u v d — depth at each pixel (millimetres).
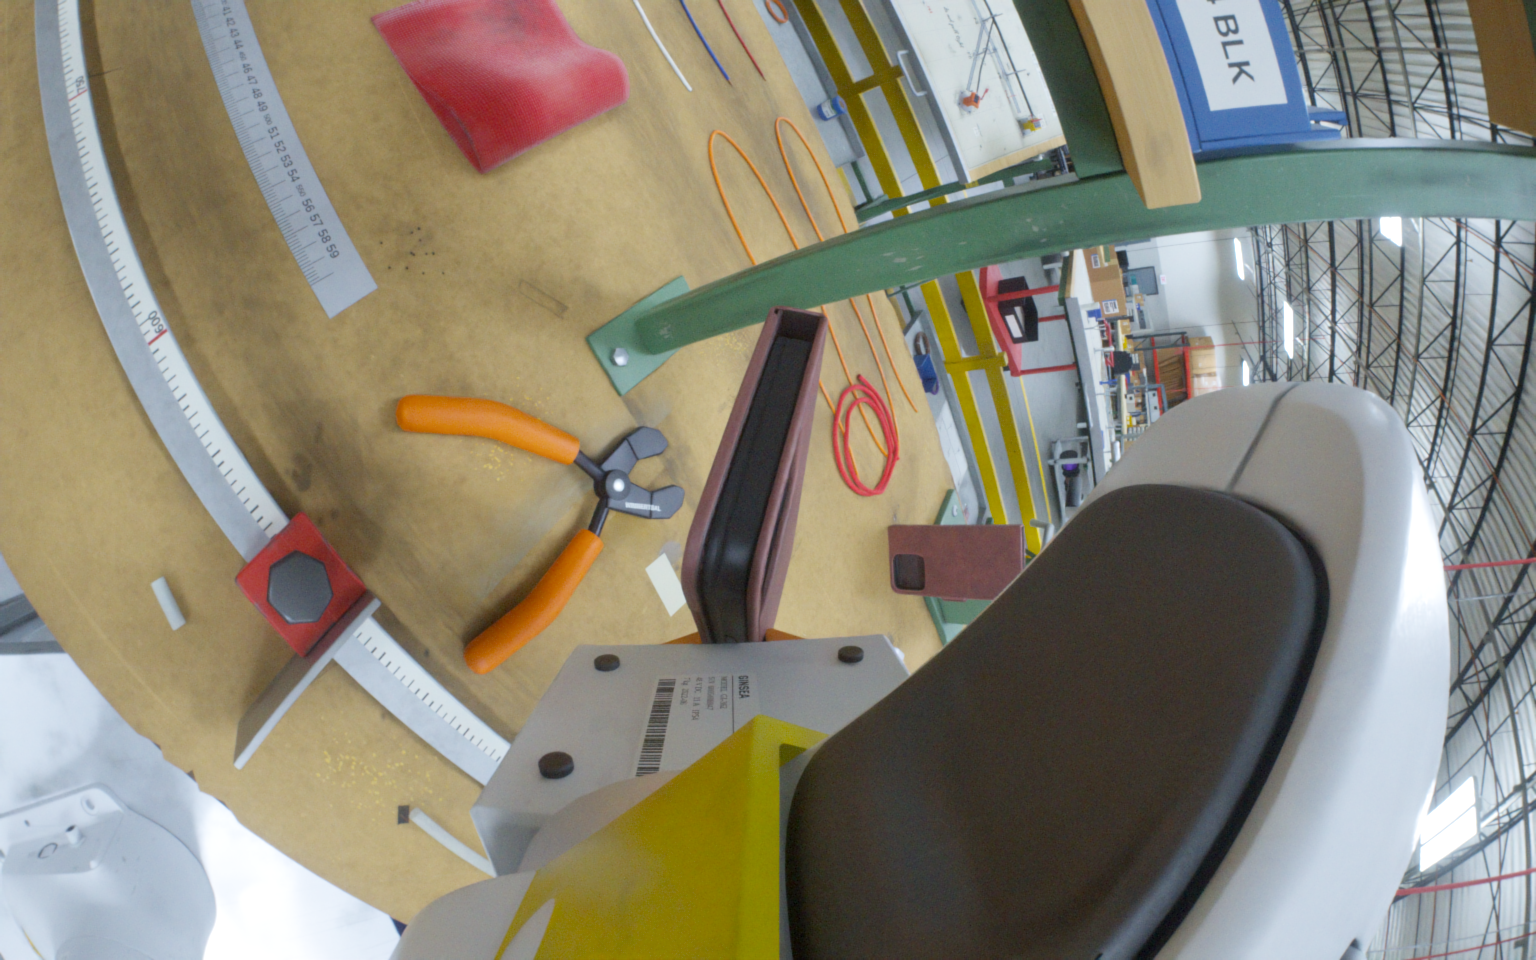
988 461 3078
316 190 174
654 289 353
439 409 223
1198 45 76
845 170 2315
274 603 137
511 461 271
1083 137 154
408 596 221
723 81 410
